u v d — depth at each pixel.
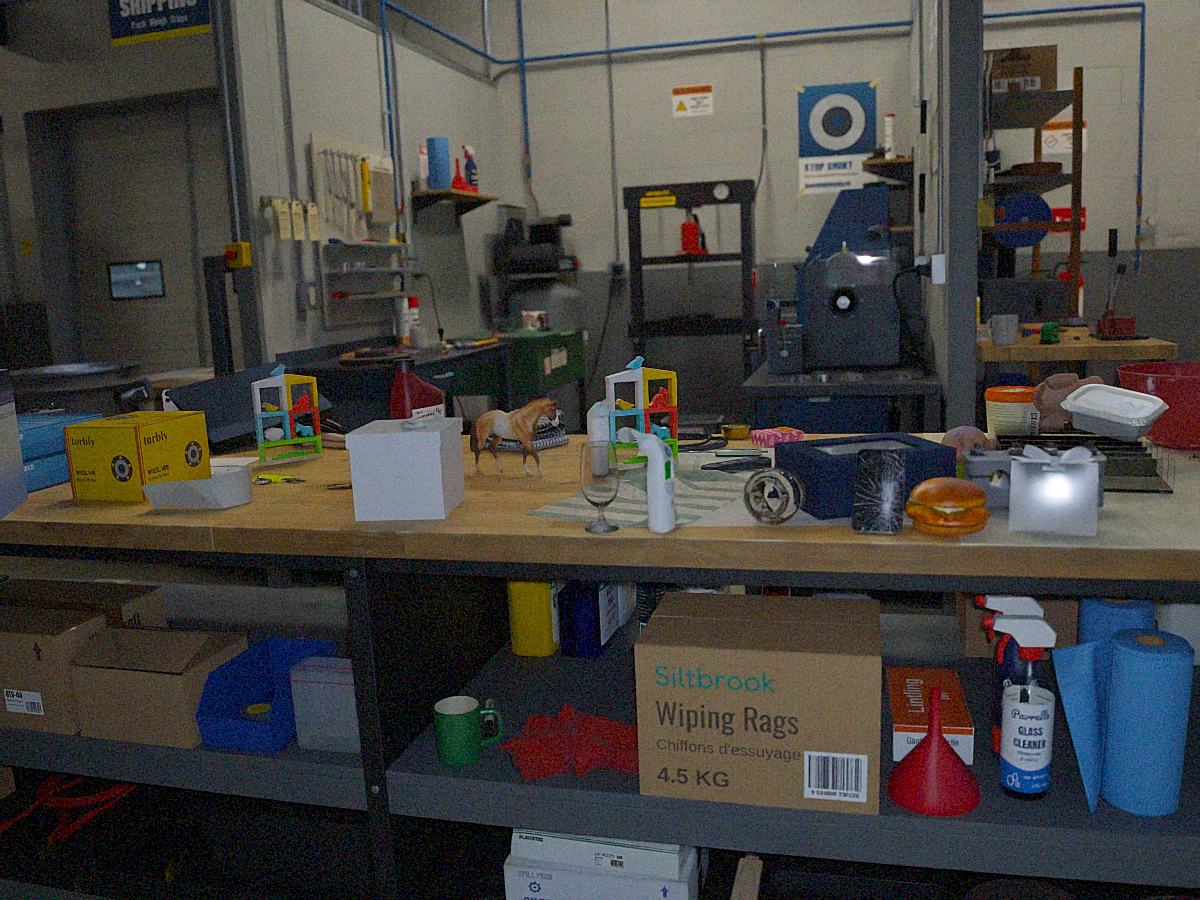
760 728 1.464
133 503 1.842
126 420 1.924
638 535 1.455
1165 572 1.269
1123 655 1.377
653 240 6.150
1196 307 5.433
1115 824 1.376
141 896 1.913
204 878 1.864
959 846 1.419
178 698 1.735
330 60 4.262
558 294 5.843
